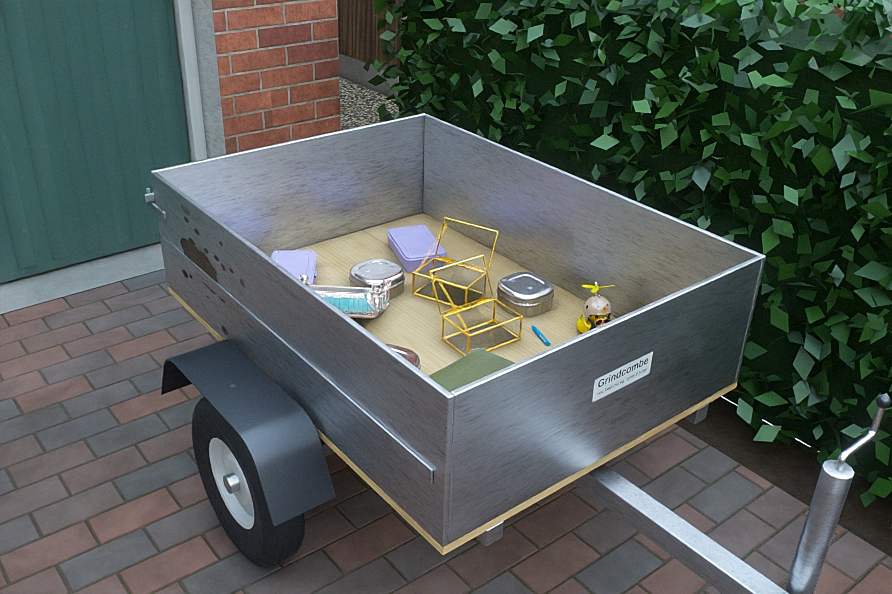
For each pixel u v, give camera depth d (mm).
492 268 2384
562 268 2271
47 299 3001
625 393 1645
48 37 2842
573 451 1610
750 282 1785
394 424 1478
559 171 2178
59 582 1907
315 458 1716
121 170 3183
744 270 1748
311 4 3175
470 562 1999
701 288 1668
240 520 1952
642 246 2030
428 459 1420
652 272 2029
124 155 3170
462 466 1410
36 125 2927
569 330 2107
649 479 2269
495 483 1490
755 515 2164
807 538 1423
